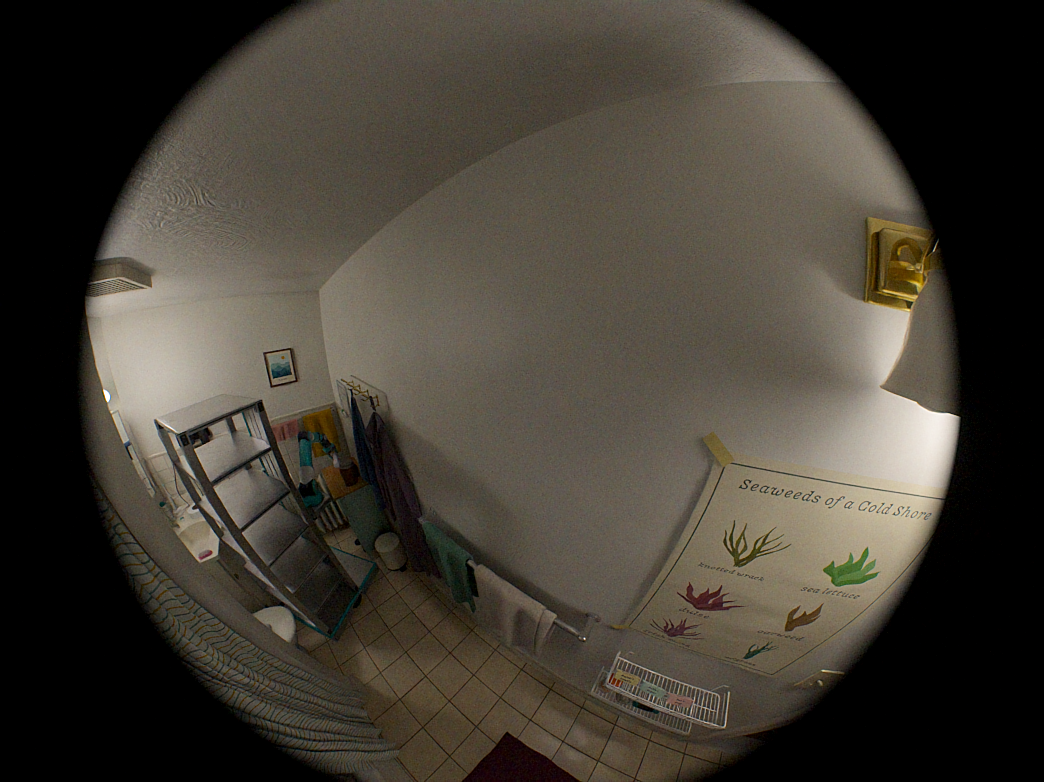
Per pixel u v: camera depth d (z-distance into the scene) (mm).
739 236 183
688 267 230
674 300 251
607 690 400
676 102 160
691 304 239
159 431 408
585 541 423
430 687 695
